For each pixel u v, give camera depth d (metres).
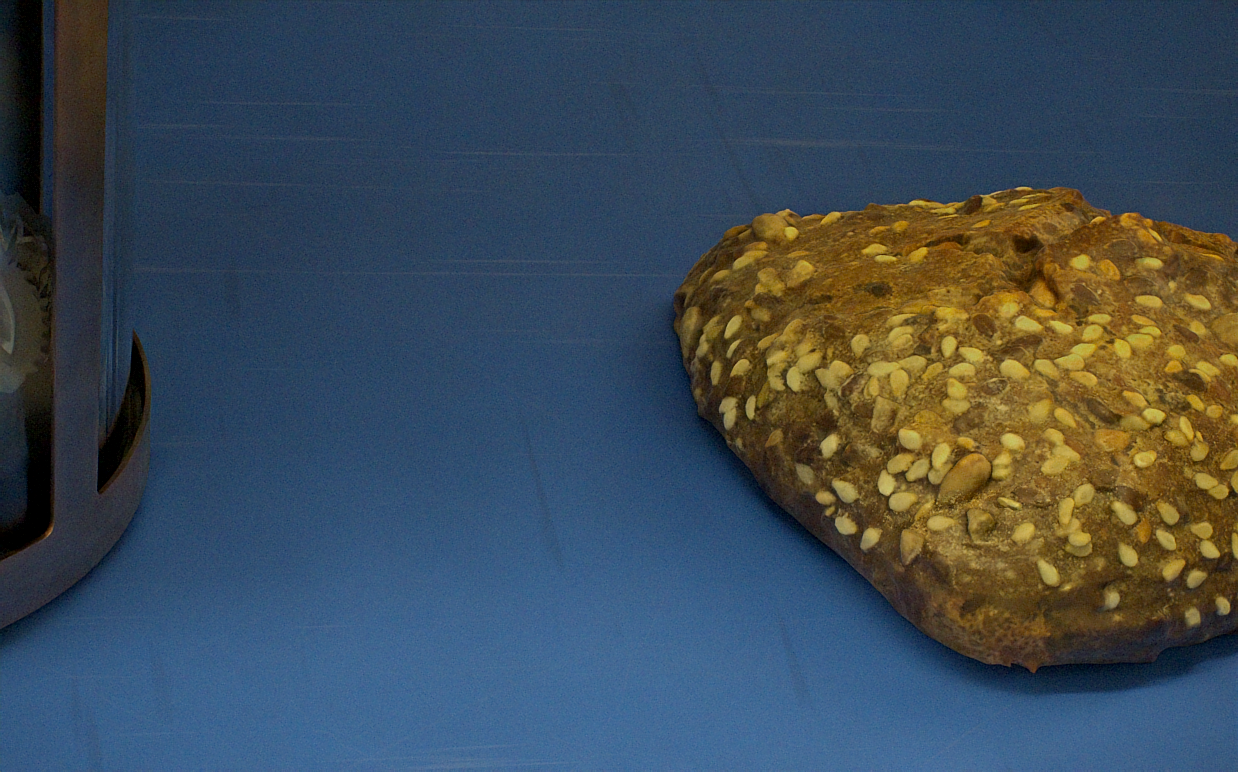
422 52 0.468
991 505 0.328
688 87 0.471
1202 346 0.346
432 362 0.381
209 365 0.372
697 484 0.365
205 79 0.447
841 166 0.453
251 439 0.358
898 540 0.333
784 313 0.362
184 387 0.367
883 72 0.489
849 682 0.332
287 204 0.414
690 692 0.326
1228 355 0.346
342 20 0.474
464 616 0.332
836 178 0.449
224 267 0.395
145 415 0.333
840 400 0.342
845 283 0.360
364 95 0.450
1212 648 0.349
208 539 0.338
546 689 0.322
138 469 0.330
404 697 0.317
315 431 0.362
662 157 0.447
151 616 0.323
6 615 0.310
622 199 0.432
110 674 0.313
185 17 0.466
